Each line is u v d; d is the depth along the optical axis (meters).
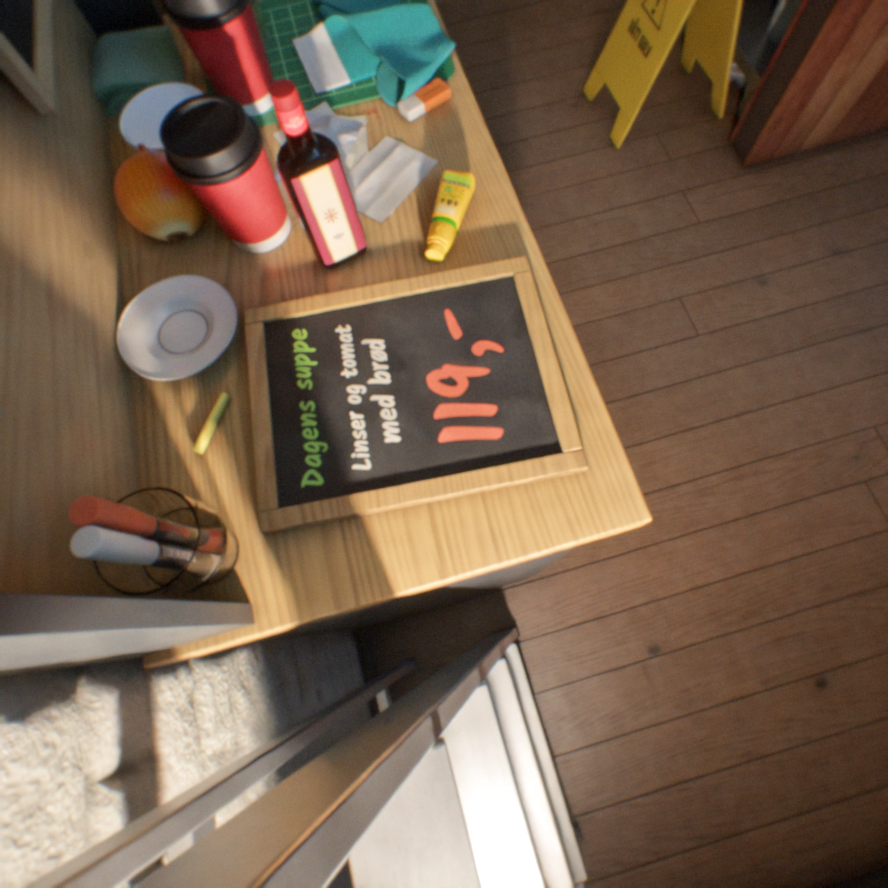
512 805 0.536
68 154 0.503
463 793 0.537
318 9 0.636
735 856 1.087
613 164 1.698
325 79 0.607
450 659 1.238
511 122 1.779
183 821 0.308
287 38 0.638
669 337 1.485
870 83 1.477
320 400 0.471
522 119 1.781
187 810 0.314
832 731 1.151
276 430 0.464
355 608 0.426
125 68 0.598
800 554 1.275
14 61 0.401
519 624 1.256
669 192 1.650
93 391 0.434
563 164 1.708
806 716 1.163
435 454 0.449
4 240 0.380
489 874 0.515
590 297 1.540
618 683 1.204
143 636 0.304
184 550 0.385
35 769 0.305
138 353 0.488
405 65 0.596
